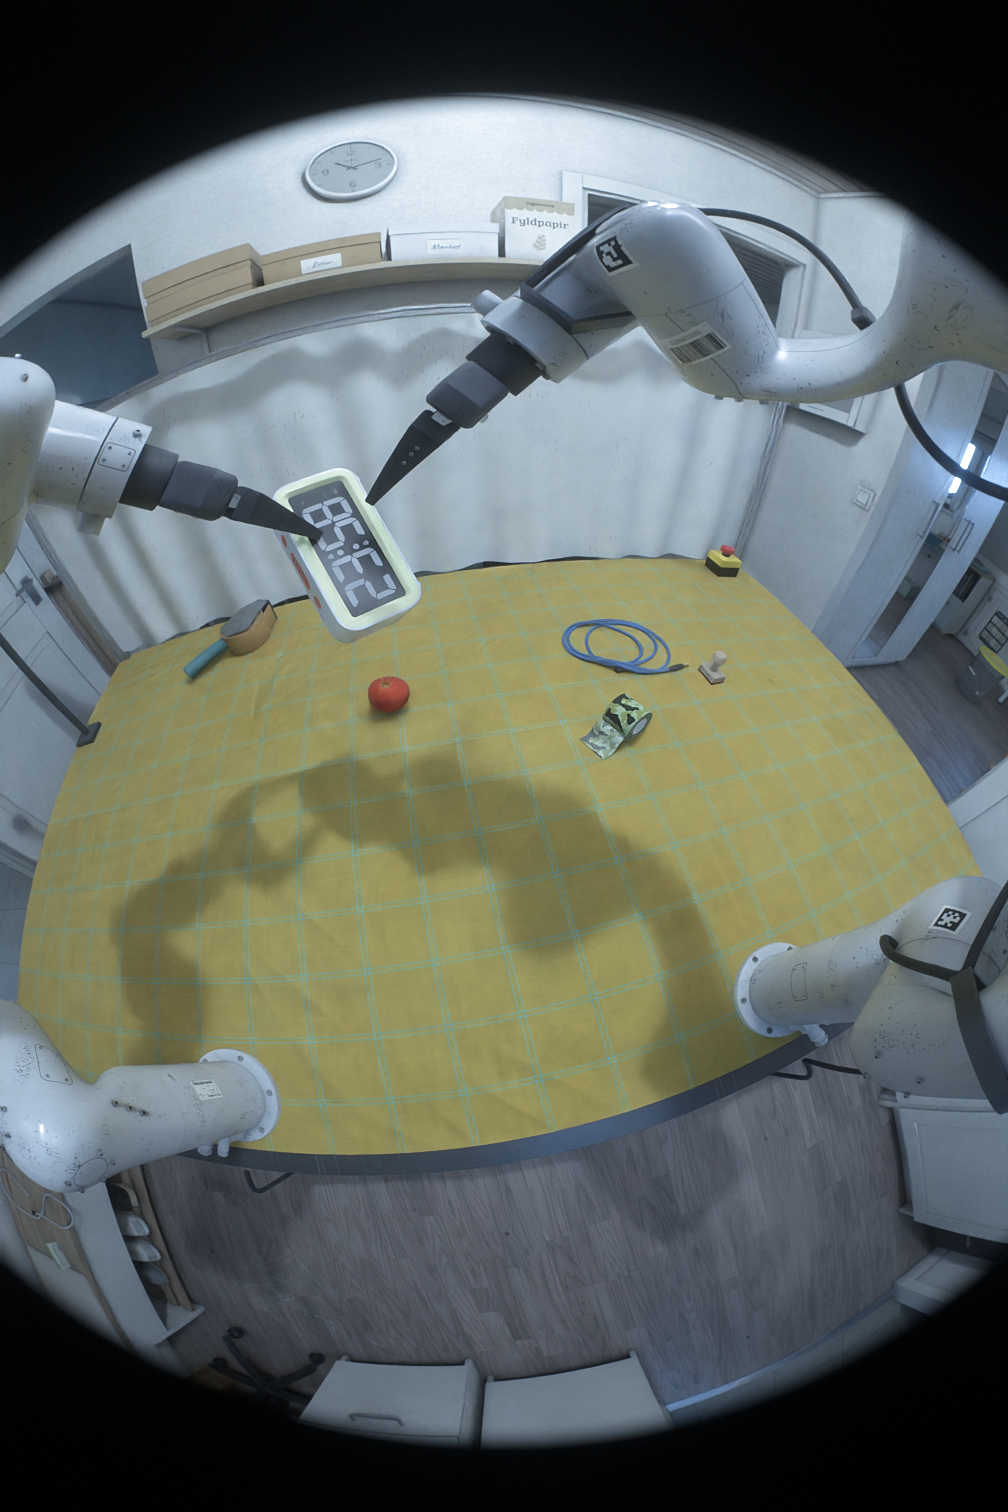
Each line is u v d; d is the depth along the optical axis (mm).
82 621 1177
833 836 497
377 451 628
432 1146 302
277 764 590
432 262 435
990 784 488
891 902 426
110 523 538
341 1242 552
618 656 717
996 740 1572
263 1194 621
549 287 123
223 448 521
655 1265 490
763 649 745
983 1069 64
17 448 57
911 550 1094
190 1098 216
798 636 783
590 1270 505
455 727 623
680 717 631
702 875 478
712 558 916
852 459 876
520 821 530
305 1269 460
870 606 1393
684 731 614
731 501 841
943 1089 89
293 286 416
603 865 493
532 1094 339
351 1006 395
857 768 567
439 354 473
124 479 144
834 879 459
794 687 679
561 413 622
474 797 552
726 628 782
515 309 138
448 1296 448
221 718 653
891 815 510
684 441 680
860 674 1850
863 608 1400
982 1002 83
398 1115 323
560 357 167
